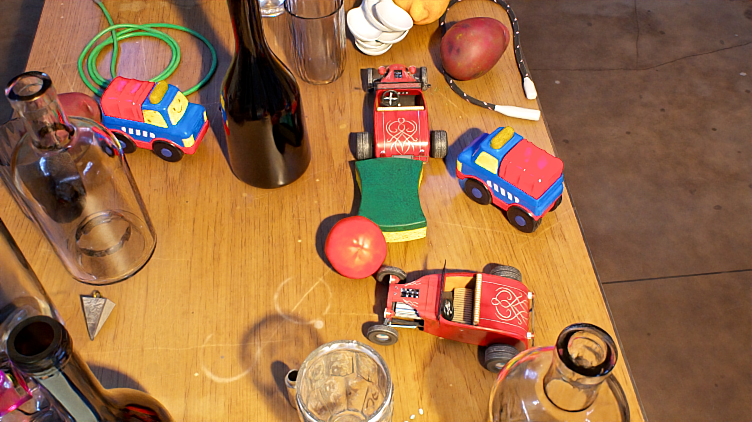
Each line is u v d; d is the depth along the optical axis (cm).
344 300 69.2
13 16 215.2
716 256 161.0
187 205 76.4
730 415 138.9
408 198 73.2
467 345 66.2
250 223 74.9
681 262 160.2
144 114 75.3
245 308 68.8
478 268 71.3
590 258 71.9
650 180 174.5
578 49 203.7
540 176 68.1
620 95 192.3
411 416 62.0
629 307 153.4
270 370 64.9
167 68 88.7
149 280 70.8
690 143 181.6
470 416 62.2
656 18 211.6
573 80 196.0
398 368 64.9
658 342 148.4
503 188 71.4
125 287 70.4
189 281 70.7
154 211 76.0
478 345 66.2
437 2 89.8
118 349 66.3
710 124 185.5
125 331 67.5
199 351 66.1
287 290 70.0
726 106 189.4
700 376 143.8
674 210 168.9
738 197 171.1
